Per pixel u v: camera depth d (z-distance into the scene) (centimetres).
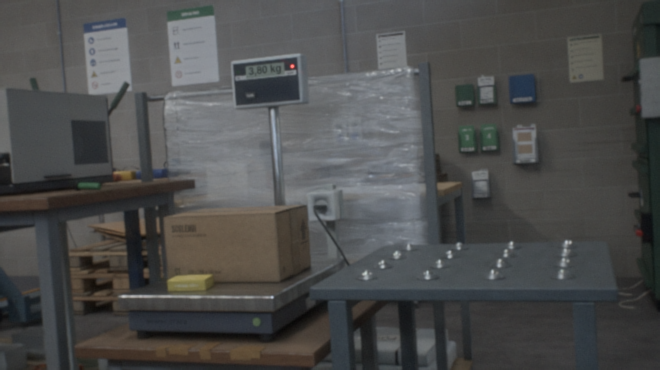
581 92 476.4
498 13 490.5
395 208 522.9
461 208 255.9
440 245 198.9
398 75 218.1
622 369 292.2
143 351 162.2
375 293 145.6
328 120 535.3
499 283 141.4
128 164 594.7
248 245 172.6
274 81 204.6
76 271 469.3
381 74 219.7
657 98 366.1
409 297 143.3
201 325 163.2
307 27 536.0
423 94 210.3
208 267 176.6
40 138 196.0
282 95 204.0
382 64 518.8
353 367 150.3
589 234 480.5
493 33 492.4
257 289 163.9
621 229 473.8
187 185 227.7
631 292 429.3
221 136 565.1
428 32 506.9
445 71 504.7
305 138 542.2
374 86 522.2
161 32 576.6
